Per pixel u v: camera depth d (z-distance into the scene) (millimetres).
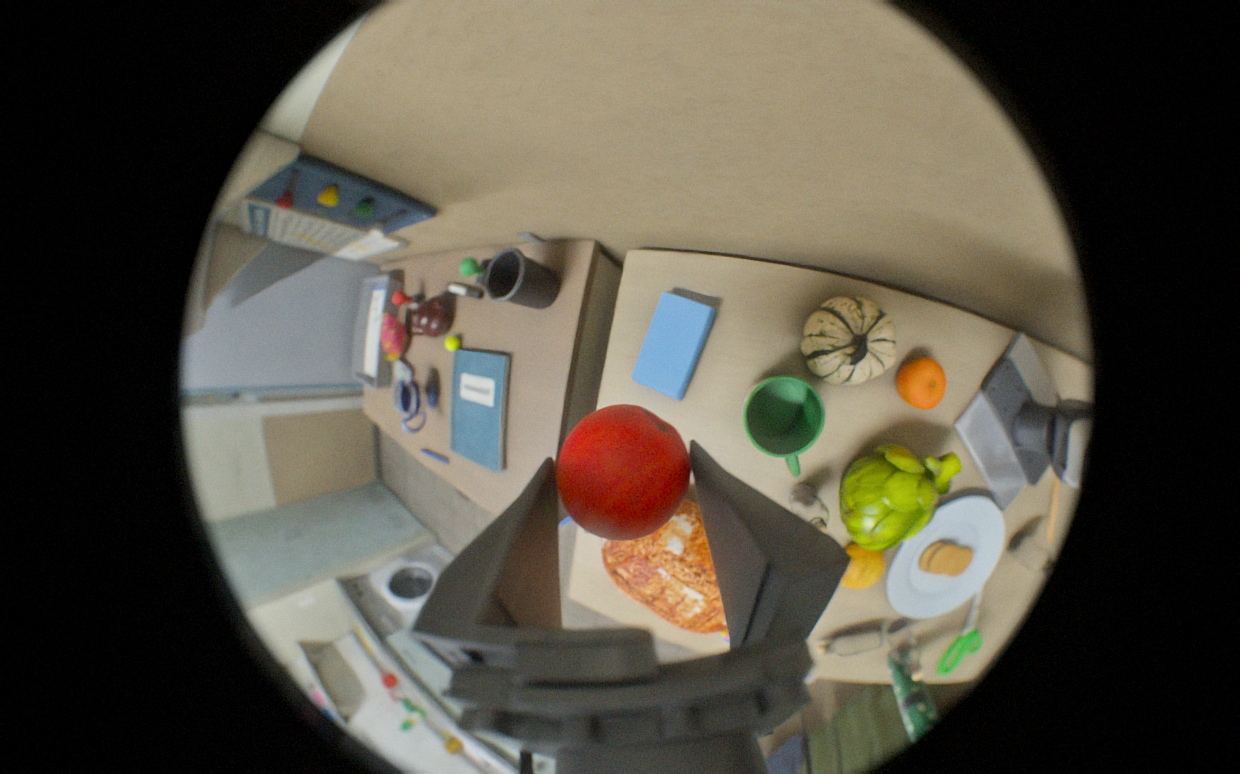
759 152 162
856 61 65
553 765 542
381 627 926
